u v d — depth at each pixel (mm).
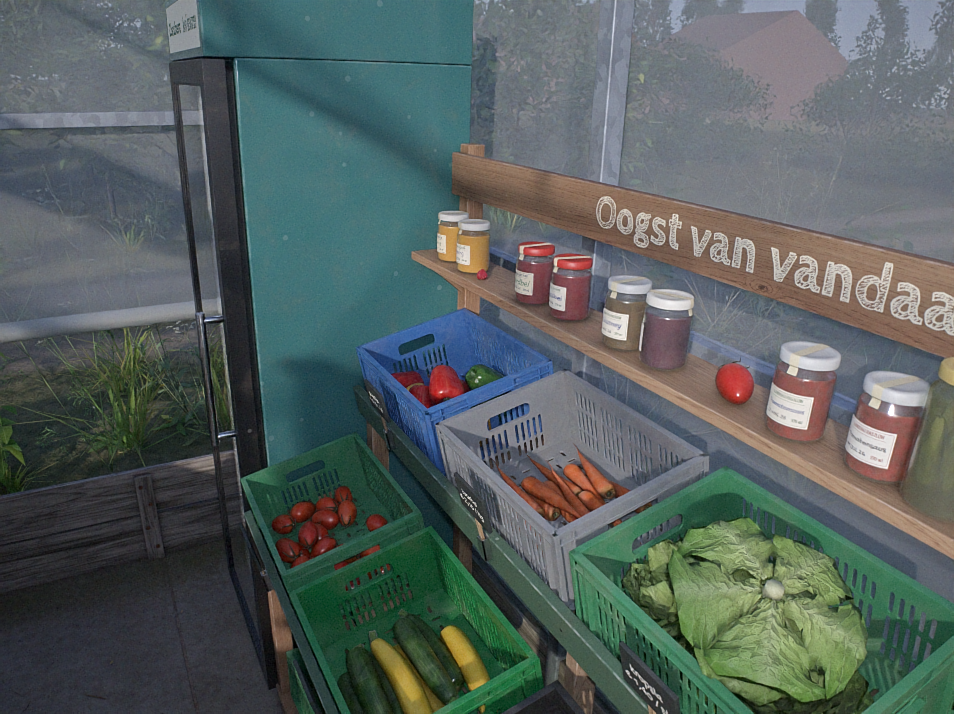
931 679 743
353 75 1553
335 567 1509
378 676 1223
